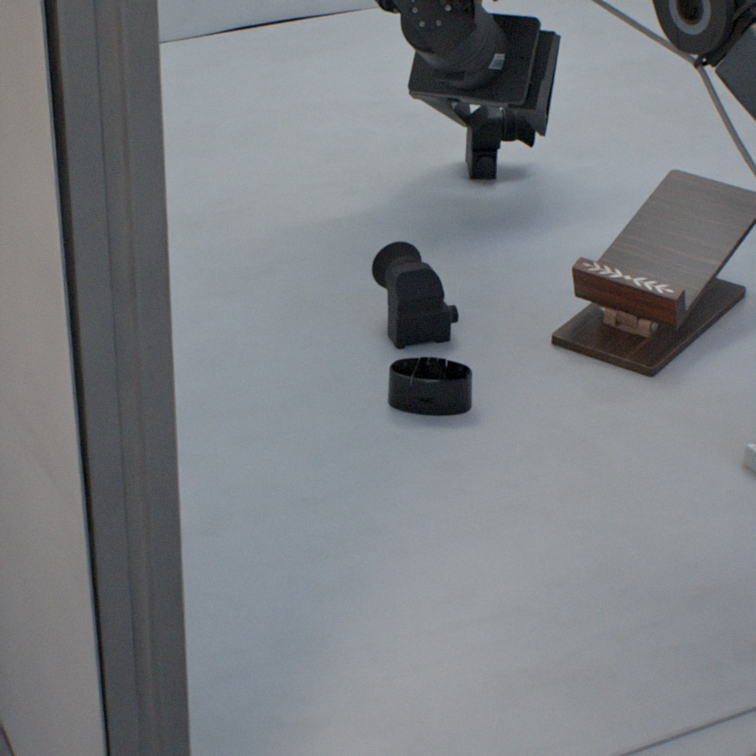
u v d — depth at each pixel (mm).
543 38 1649
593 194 1711
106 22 766
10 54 800
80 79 762
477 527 1283
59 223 790
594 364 1463
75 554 889
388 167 1752
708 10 1295
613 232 1649
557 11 2091
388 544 1265
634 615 1206
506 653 1173
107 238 800
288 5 2054
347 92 1896
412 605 1211
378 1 1586
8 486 962
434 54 1560
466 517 1292
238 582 1229
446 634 1187
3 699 1091
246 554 1254
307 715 1123
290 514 1293
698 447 1368
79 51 757
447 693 1141
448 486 1323
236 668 1157
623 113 1862
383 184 1722
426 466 1343
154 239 810
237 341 1485
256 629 1189
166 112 1850
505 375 1448
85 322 813
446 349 1479
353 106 1868
